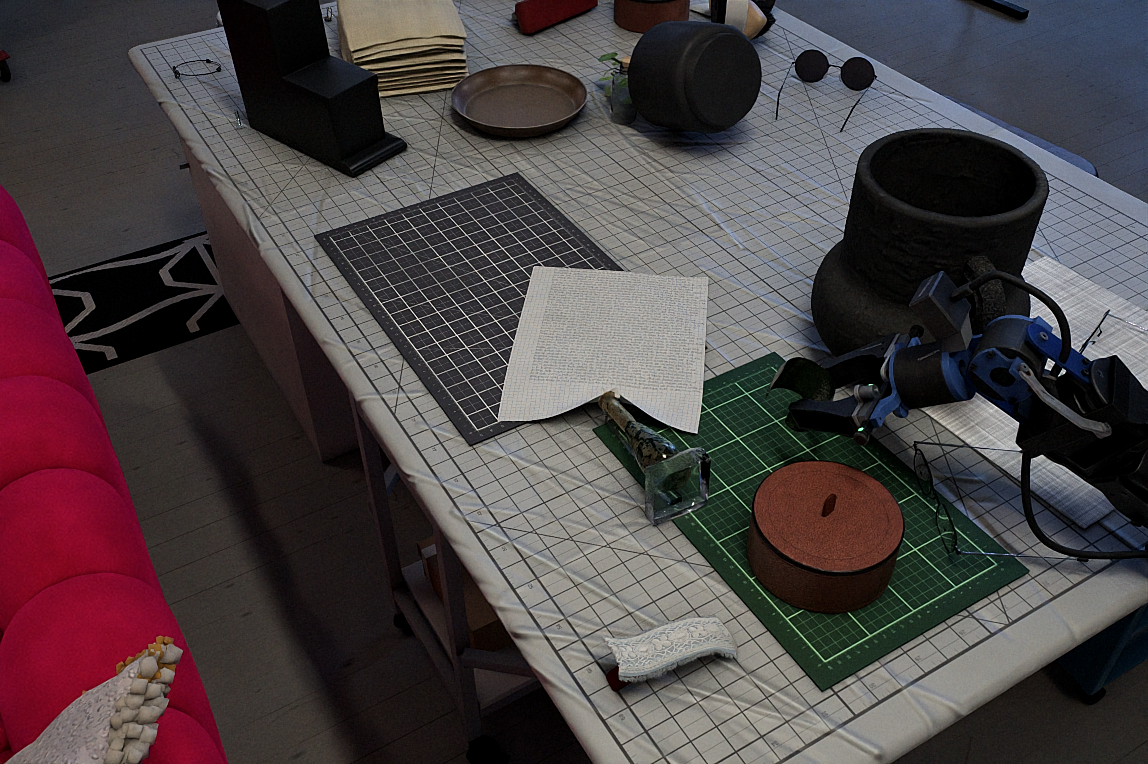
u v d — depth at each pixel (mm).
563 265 1333
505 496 1049
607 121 1612
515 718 1917
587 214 1423
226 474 2377
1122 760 1845
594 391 1157
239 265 2424
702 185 1472
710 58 1435
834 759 839
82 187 3290
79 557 1391
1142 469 889
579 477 1067
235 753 1877
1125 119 3500
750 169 1502
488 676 1790
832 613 937
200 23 4185
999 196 1116
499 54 1790
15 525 1415
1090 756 1850
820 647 912
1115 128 3458
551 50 1798
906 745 853
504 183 1480
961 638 921
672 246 1364
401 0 1699
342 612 2094
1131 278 1298
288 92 1489
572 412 1137
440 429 1121
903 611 938
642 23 1829
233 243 2386
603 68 1745
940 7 4187
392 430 1121
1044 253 1339
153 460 2413
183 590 2141
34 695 1233
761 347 1212
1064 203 1423
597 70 1740
